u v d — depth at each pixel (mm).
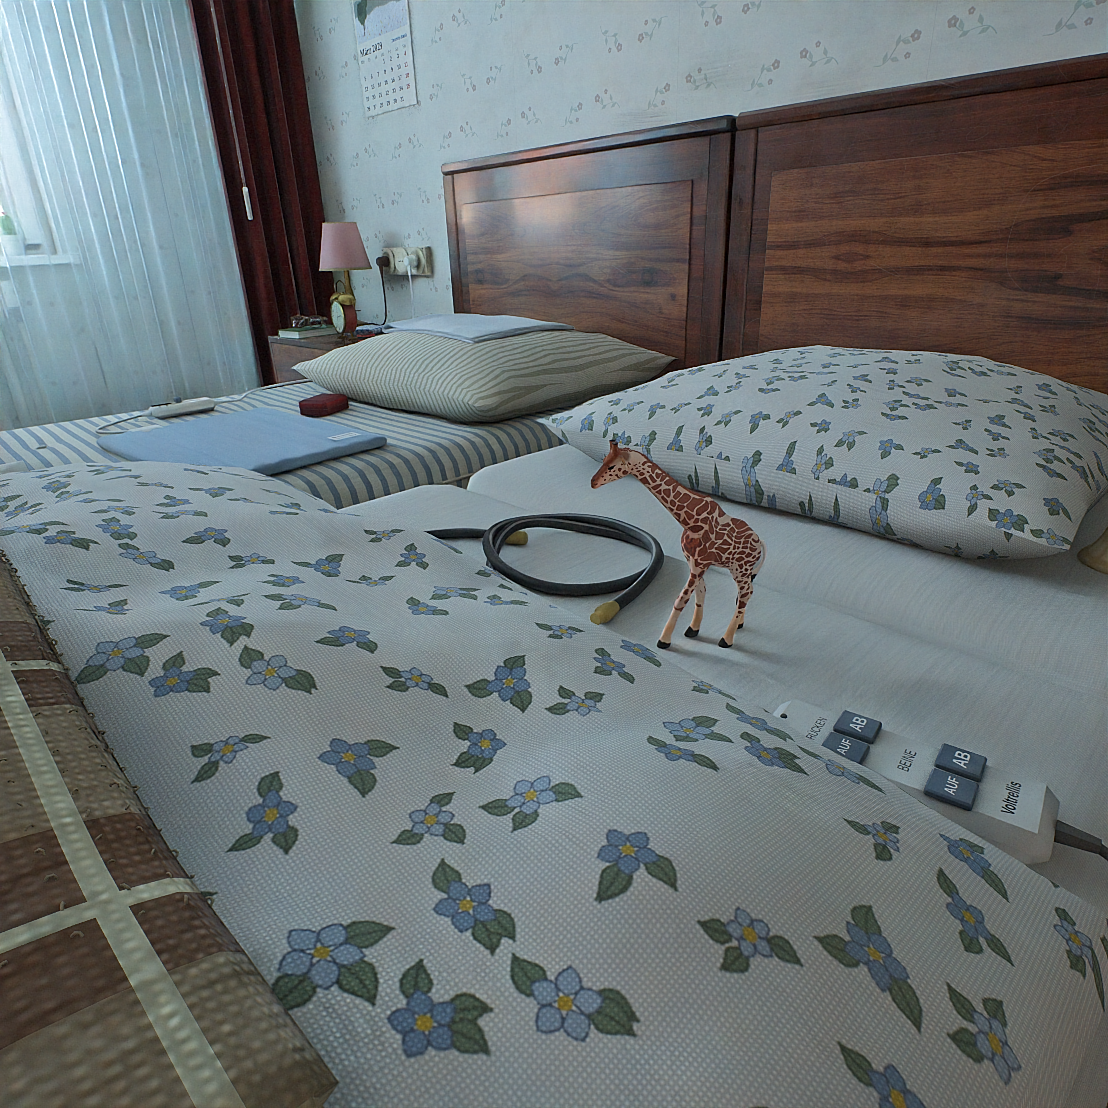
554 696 292
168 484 505
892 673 541
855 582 693
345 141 2446
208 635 286
